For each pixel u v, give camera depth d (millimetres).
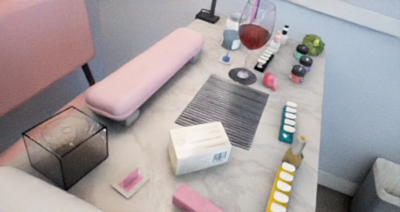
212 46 886
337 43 1087
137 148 511
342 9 998
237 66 826
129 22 1266
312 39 1004
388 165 1261
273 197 486
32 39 726
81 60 907
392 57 1063
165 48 677
